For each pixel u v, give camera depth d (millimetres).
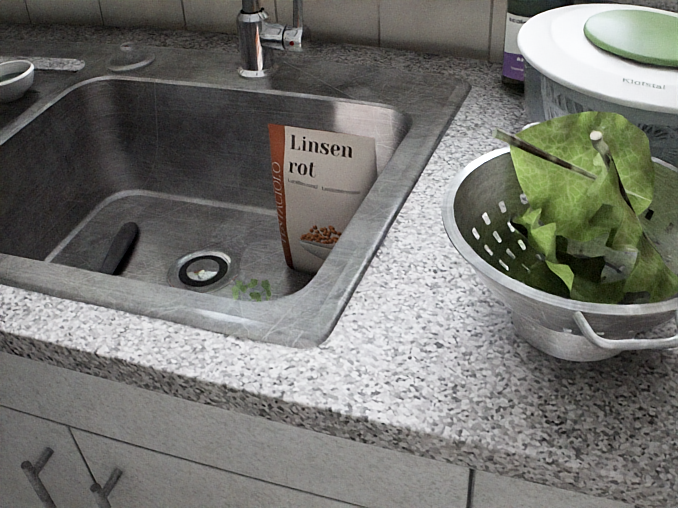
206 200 1025
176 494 788
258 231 982
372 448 638
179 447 720
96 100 945
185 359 582
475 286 653
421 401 562
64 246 955
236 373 574
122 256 927
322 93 891
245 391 564
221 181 1000
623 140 602
